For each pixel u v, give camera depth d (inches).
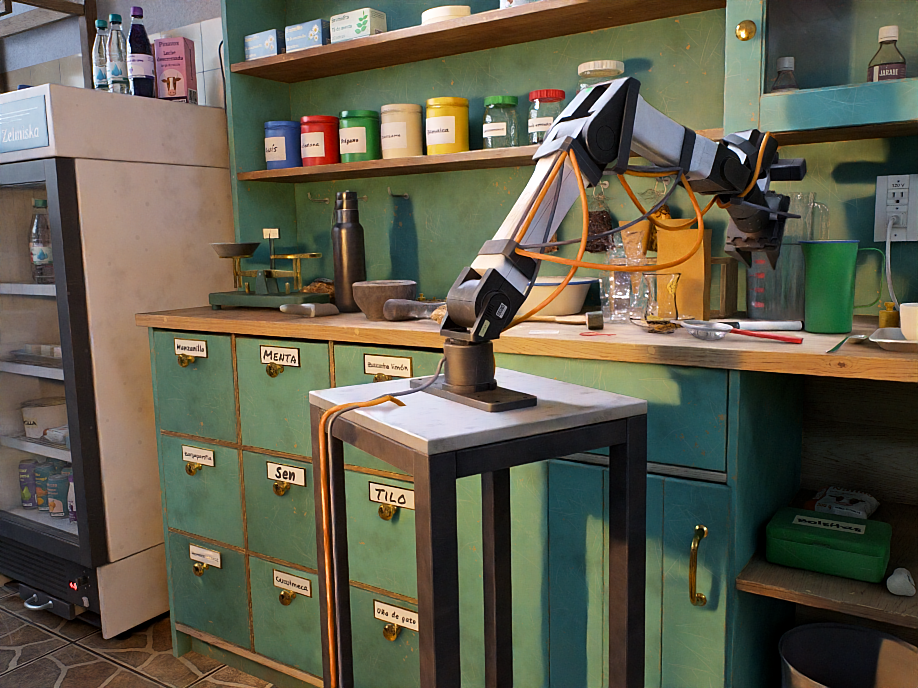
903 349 42.16
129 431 82.68
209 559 75.80
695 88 64.72
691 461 48.25
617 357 48.84
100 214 78.61
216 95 97.93
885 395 59.84
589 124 39.39
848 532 48.38
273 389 68.01
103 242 79.04
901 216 55.09
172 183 85.30
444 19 68.17
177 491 77.42
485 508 47.93
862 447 61.18
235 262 78.11
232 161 83.69
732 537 47.45
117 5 106.36
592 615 52.56
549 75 71.69
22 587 90.51
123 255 80.95
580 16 64.23
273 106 87.49
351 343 65.44
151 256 83.67
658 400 48.92
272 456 69.21
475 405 36.51
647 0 60.20
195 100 89.15
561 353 50.95
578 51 69.88
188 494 76.51
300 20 87.22
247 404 70.11
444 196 79.64
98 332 79.15
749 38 52.30
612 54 68.21
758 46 53.03
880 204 56.91
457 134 71.75
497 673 48.70
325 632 42.75
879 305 59.30
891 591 45.00
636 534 37.88
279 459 68.70
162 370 76.31
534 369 53.51
